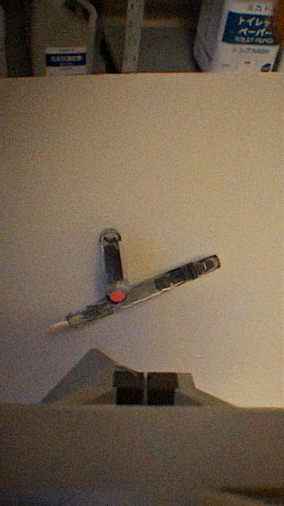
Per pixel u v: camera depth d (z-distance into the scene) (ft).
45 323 1.041
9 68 4.587
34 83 1.413
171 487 0.220
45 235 1.154
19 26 5.007
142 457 0.323
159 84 1.571
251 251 1.312
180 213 1.310
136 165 1.355
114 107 1.454
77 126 1.370
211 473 0.316
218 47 4.848
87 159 1.316
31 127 1.319
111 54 5.217
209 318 1.167
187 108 1.546
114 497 0.210
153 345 1.089
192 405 0.493
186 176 1.388
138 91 1.524
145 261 1.198
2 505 0.268
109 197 1.269
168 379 0.536
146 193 1.312
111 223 1.228
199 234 1.291
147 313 1.126
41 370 0.986
